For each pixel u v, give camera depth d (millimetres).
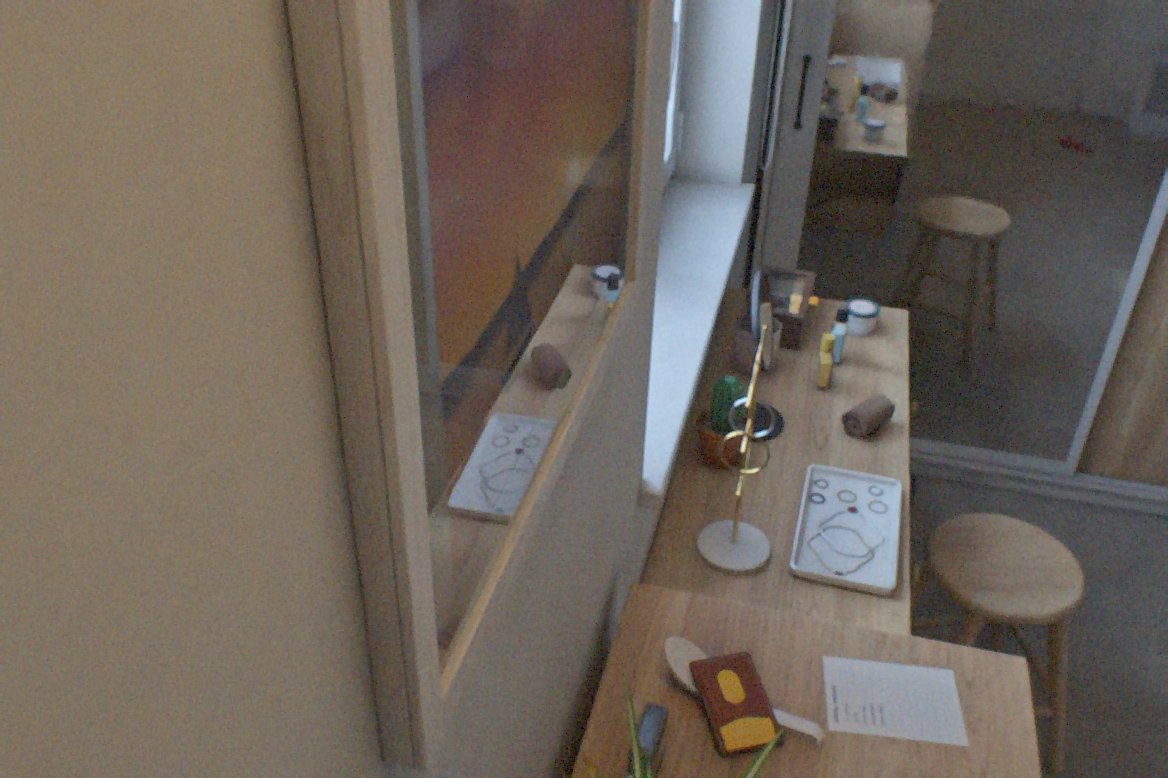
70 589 271
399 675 491
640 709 1095
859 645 1176
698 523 1631
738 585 1519
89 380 265
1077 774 2156
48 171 240
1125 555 2714
